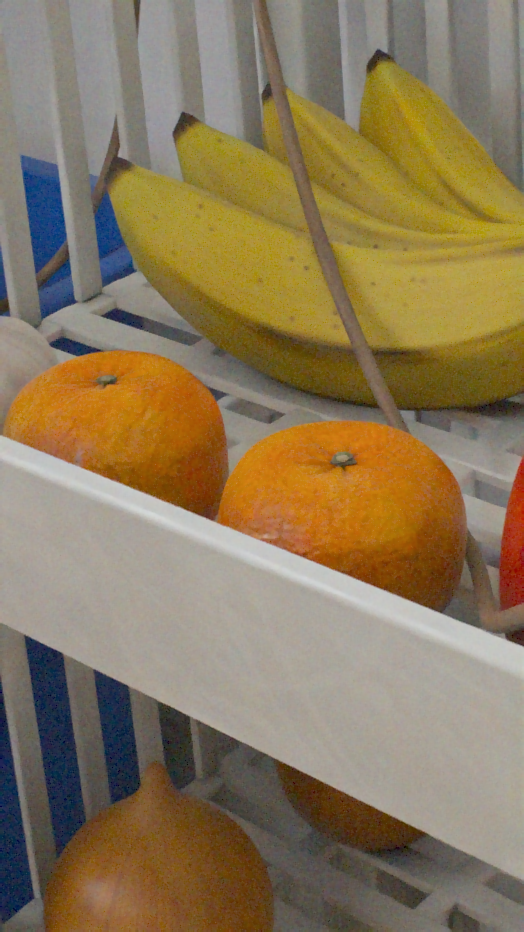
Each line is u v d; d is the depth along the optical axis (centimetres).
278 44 69.7
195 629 43.8
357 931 85.0
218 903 63.1
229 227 58.1
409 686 38.9
